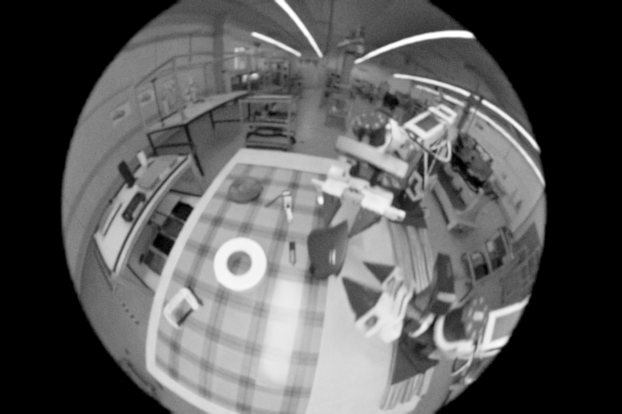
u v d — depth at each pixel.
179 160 0.625
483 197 1.037
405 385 0.140
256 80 5.313
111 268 0.194
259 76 6.547
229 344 0.262
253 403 0.131
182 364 0.160
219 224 0.506
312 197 0.628
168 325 0.236
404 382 0.155
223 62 3.069
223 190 0.615
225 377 0.182
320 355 0.272
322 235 0.275
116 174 1.371
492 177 3.335
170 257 0.389
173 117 1.423
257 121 1.907
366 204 0.250
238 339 0.279
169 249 0.644
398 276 0.221
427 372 0.138
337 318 0.346
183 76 2.208
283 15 2.328
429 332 0.109
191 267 0.387
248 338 0.286
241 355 0.247
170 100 2.284
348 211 0.598
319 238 0.275
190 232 0.468
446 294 0.087
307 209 0.586
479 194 1.096
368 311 0.132
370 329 0.114
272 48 6.124
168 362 0.137
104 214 0.280
